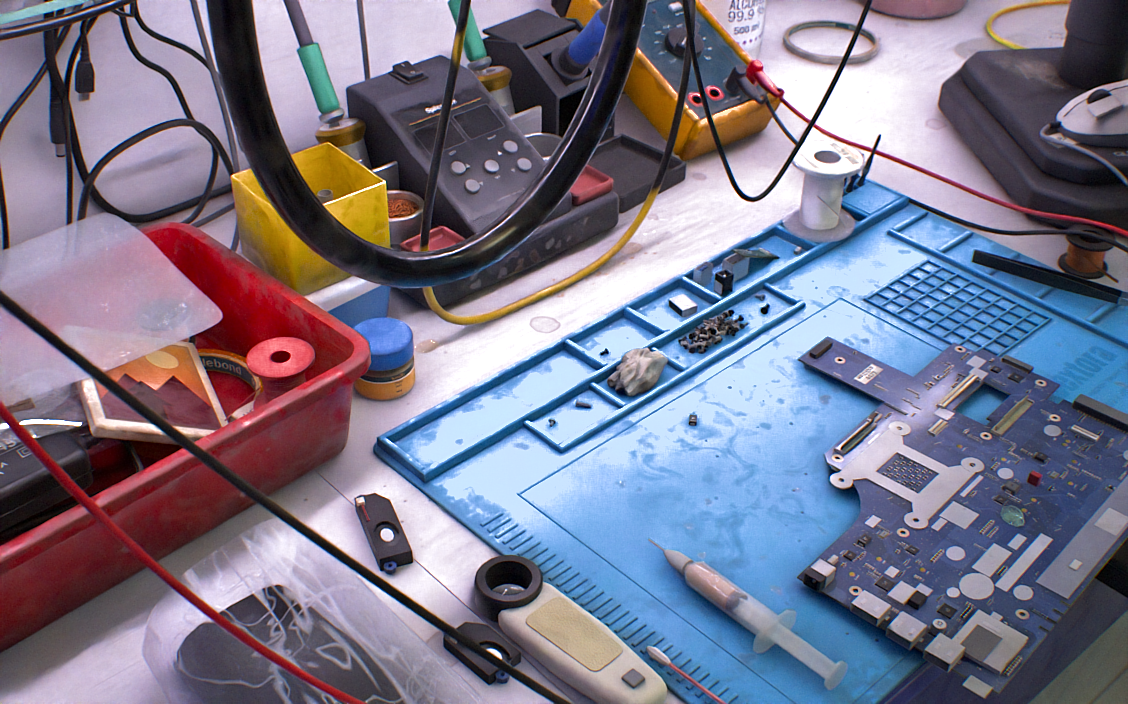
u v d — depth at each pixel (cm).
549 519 72.2
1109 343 85.6
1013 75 107.0
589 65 101.5
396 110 90.5
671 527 71.8
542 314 87.9
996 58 109.5
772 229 95.2
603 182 93.6
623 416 79.2
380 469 75.7
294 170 55.5
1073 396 81.3
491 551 70.7
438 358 84.0
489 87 96.2
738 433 78.1
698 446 77.1
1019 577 68.4
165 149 95.1
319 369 77.1
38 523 70.1
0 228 89.4
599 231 94.4
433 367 83.2
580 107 67.1
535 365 83.0
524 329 86.6
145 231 82.6
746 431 78.3
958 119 107.3
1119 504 72.8
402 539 70.0
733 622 66.6
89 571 66.1
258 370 72.3
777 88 104.3
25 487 67.9
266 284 78.2
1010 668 63.5
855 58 118.8
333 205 78.8
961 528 71.2
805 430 78.4
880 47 122.0
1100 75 104.1
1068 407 79.4
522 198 67.1
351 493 74.1
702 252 94.2
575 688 63.1
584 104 67.0
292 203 56.1
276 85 98.9
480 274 88.1
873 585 67.8
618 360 82.4
